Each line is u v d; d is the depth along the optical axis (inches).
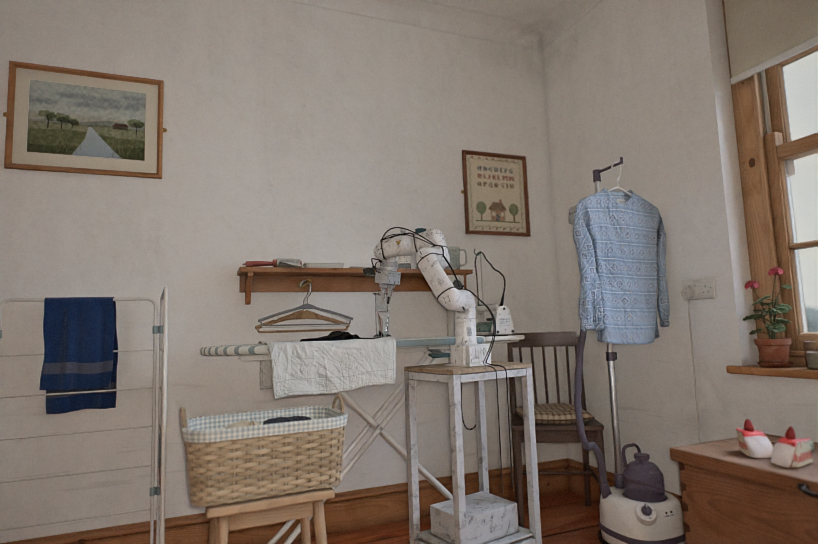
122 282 84.85
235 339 90.22
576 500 104.55
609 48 101.80
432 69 110.68
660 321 85.86
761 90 79.70
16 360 78.50
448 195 108.71
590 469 97.05
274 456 57.97
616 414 86.04
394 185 104.46
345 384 73.47
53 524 77.92
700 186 82.96
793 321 73.79
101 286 83.69
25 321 79.46
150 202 87.70
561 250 114.93
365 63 105.12
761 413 73.67
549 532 88.90
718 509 59.11
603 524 81.62
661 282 86.05
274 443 58.19
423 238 81.55
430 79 110.23
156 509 83.03
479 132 113.24
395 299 101.83
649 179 92.44
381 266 86.38
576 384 82.71
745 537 56.16
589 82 107.00
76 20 86.66
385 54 106.99
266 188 95.06
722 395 79.20
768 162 77.22
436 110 109.93
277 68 98.32
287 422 58.40
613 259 83.92
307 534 67.42
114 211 85.57
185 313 87.77
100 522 80.11
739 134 80.89
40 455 78.28
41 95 83.36
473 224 109.83
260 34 97.85
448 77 111.92
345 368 73.82
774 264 75.48
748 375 75.46
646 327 83.95
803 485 50.13
